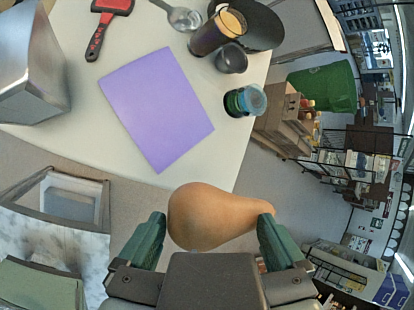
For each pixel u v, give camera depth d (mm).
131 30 266
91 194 733
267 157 1693
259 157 1621
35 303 102
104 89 256
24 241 217
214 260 51
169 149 346
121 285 53
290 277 60
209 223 123
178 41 330
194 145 377
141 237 103
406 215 4104
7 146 477
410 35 1390
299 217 2393
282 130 1141
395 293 825
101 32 221
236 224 140
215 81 399
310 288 50
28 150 583
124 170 307
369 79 2783
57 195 554
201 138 385
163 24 301
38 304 106
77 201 613
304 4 580
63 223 314
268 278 62
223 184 450
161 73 313
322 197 2960
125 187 974
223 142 434
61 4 151
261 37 408
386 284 1122
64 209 573
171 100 334
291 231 2310
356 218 6644
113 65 264
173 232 130
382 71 4848
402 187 4757
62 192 609
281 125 1129
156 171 335
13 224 200
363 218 6290
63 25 176
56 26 167
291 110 1063
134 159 317
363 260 2217
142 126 308
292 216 2230
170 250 1195
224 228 130
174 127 346
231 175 462
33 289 129
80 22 197
